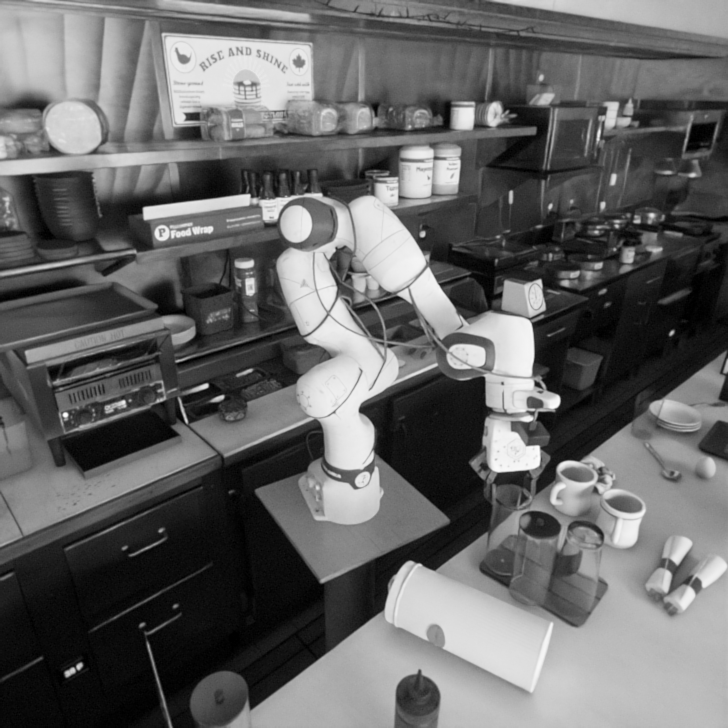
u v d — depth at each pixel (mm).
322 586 2279
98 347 1500
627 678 966
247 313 2055
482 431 2653
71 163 1490
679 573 1176
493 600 978
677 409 1723
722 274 4504
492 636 926
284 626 2161
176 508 1566
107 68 1773
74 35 1688
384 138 2169
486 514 2739
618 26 2756
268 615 2009
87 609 1483
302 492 1404
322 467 1311
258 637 2117
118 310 1638
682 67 3725
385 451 2216
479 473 1094
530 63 3129
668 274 3729
